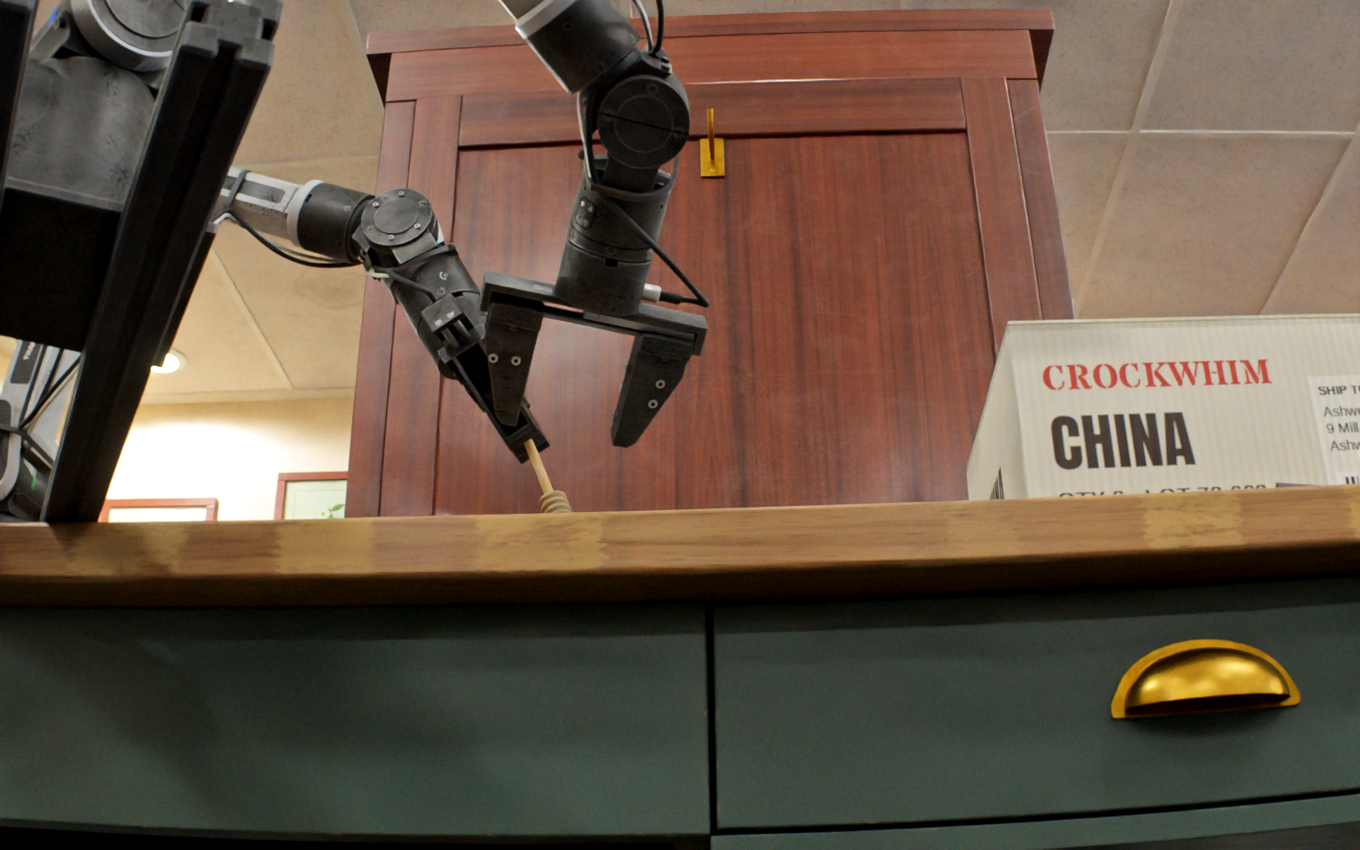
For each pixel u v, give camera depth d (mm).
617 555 765
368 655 789
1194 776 738
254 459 4816
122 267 561
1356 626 767
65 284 628
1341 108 3553
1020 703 761
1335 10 3223
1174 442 1022
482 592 784
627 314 994
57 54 635
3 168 506
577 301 984
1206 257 4194
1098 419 1032
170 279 570
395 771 760
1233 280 4306
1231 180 3849
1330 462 1009
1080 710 757
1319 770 734
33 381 1130
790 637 783
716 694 772
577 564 764
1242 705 751
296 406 4893
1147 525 758
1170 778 739
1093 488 1010
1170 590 783
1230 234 4084
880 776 748
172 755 768
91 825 753
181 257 556
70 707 781
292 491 4749
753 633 785
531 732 767
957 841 731
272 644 793
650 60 952
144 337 611
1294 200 3926
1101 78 3477
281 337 4551
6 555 779
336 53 3372
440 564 767
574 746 763
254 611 802
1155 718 753
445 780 757
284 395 4877
